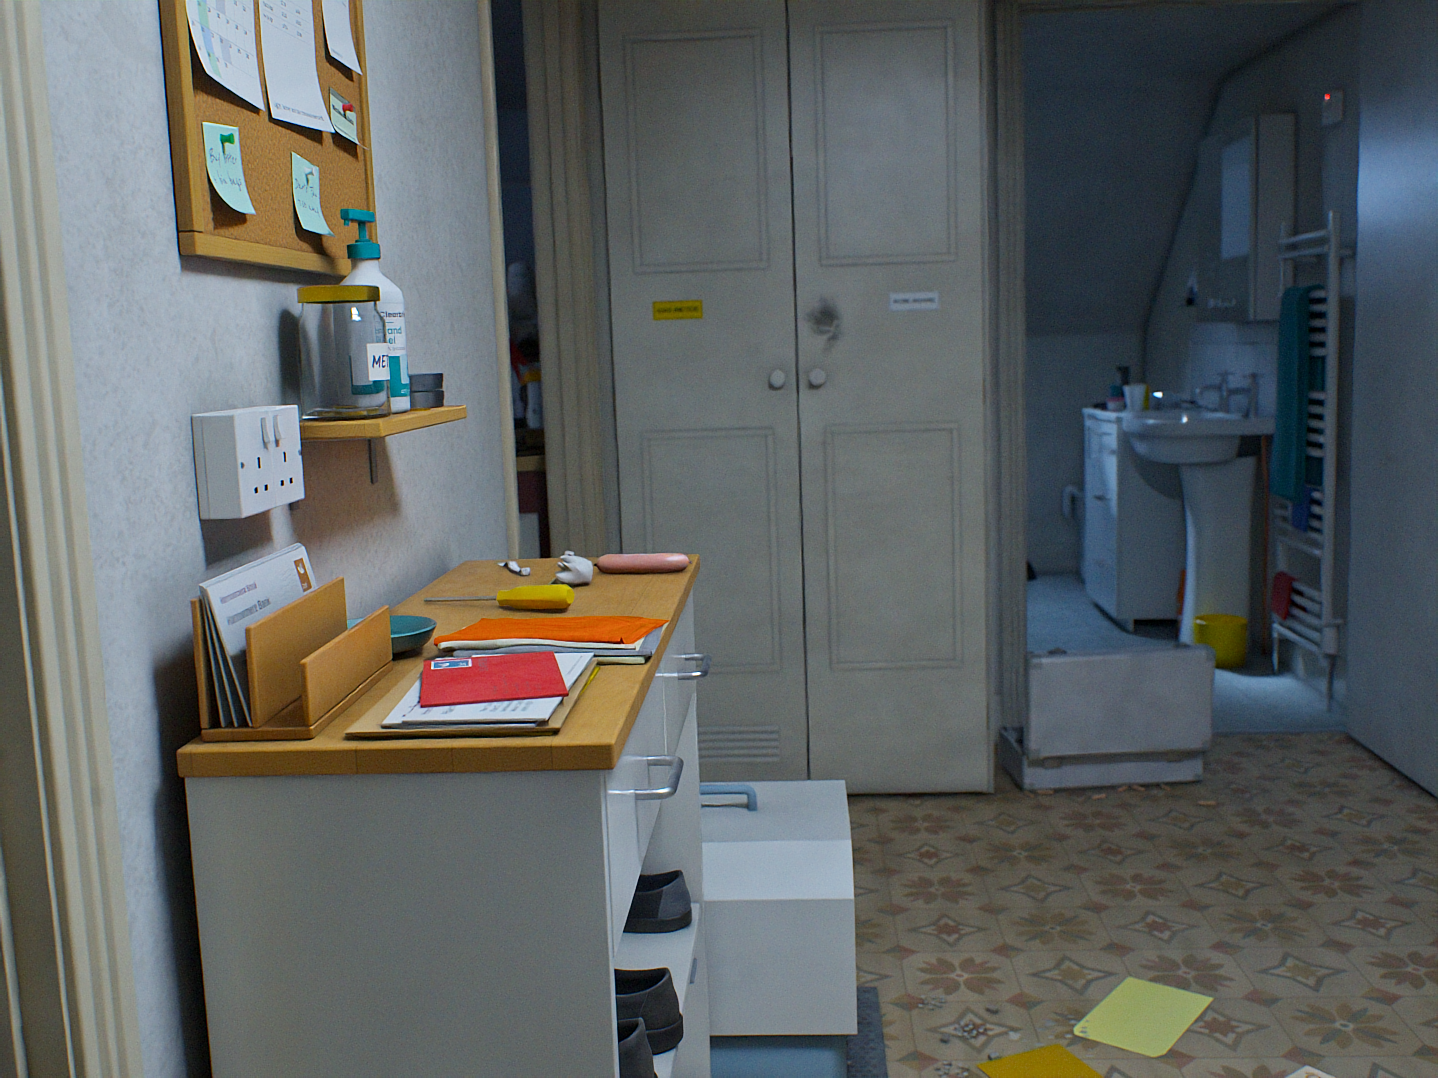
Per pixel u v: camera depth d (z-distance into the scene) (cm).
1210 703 343.3
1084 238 596.5
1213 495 483.8
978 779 348.4
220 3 118.9
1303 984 242.8
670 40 328.2
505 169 562.2
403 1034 107.4
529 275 462.9
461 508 203.3
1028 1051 223.2
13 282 86.6
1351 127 402.5
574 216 323.9
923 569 342.0
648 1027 154.5
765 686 348.1
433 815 104.8
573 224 324.1
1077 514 632.4
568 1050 106.8
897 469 339.0
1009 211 373.4
